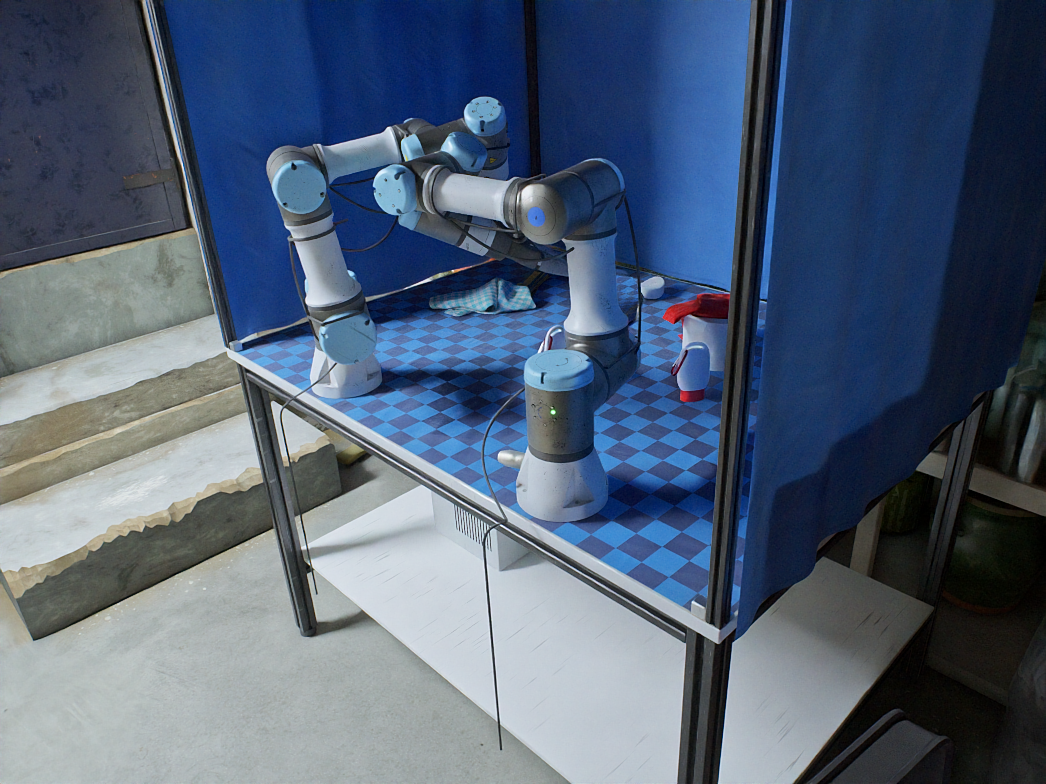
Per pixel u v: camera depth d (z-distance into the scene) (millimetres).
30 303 2418
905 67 758
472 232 1197
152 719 1774
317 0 1592
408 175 1026
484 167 1273
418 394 1426
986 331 1204
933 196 900
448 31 1824
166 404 2467
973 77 864
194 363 2489
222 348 2554
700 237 1840
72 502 2209
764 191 671
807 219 717
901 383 1013
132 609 2103
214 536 2275
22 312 2411
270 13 1538
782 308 729
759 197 666
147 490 2249
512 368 1507
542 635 1637
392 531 1976
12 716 1795
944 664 1775
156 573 2184
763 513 830
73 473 2322
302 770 1641
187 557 2236
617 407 1351
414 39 1775
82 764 1673
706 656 923
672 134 1797
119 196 2509
